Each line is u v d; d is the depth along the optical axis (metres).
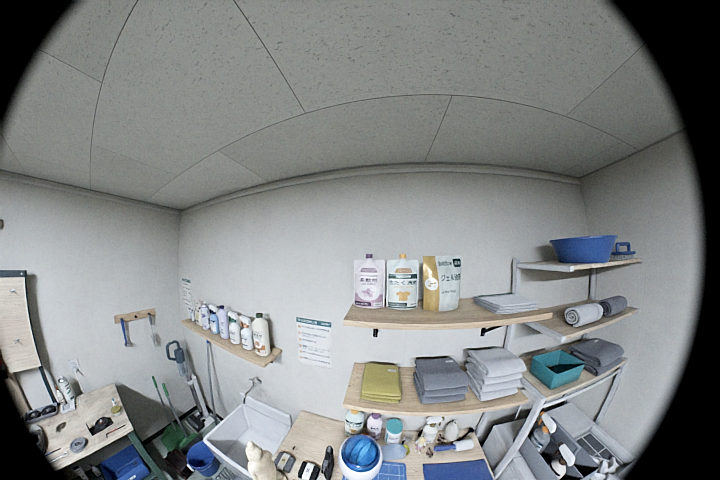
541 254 0.468
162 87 0.182
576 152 0.260
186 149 0.446
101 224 0.500
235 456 0.515
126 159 0.351
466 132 0.409
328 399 0.698
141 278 0.809
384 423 0.606
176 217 1.144
